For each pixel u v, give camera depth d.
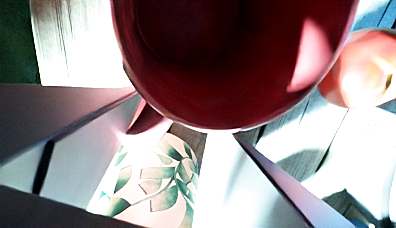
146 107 0.082
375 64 0.132
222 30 0.150
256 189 0.053
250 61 0.119
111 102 0.051
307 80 0.078
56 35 0.135
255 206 0.051
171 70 0.138
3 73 0.832
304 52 0.084
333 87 0.151
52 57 0.140
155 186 0.122
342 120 0.229
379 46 0.132
